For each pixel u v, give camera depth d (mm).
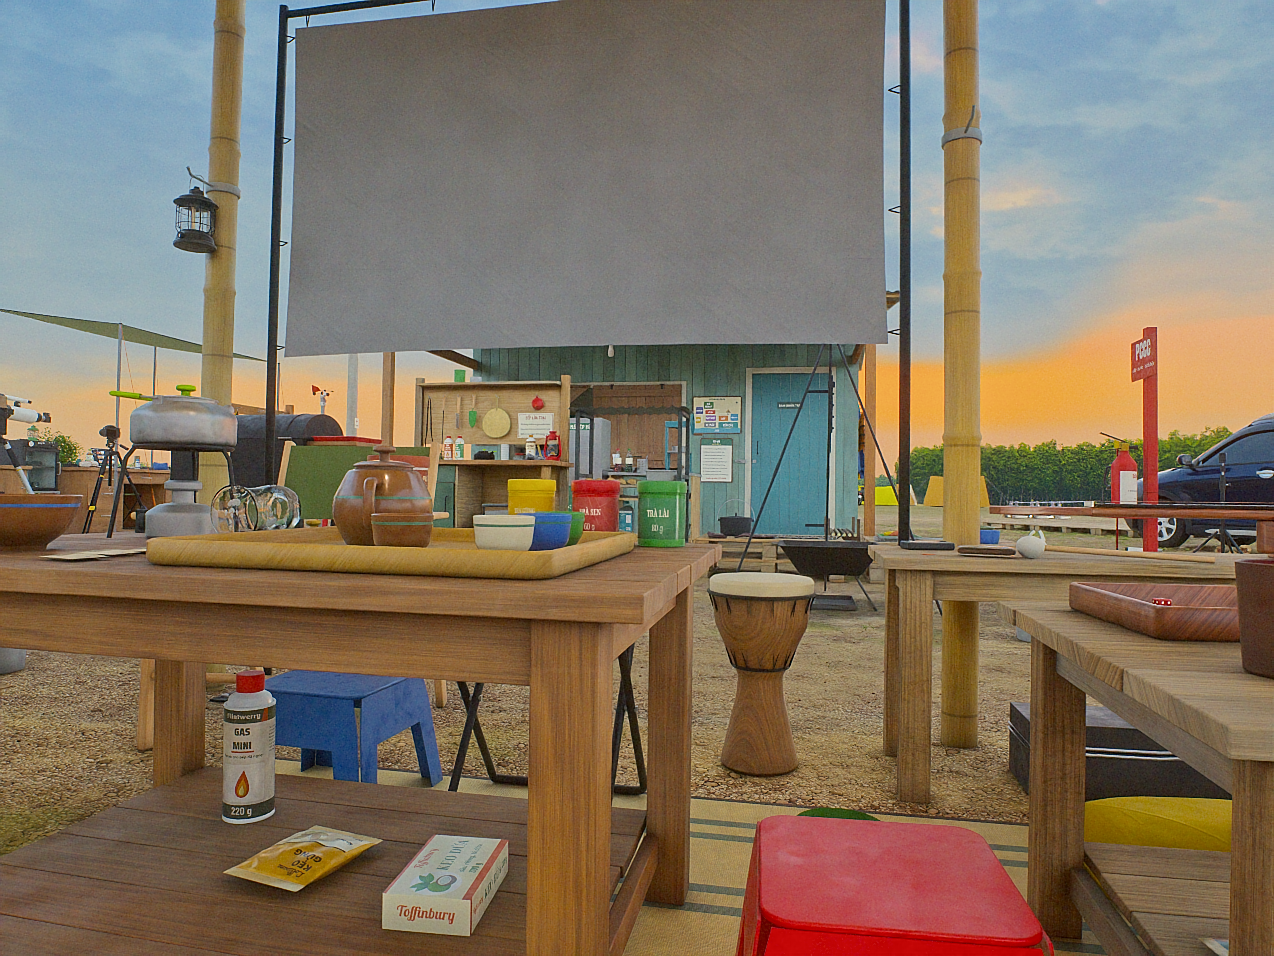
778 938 691
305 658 723
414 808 1224
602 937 675
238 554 760
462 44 2383
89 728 1980
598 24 2301
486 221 2353
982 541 5572
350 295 2435
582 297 2289
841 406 9940
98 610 769
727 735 1803
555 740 657
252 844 1085
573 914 650
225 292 2401
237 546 761
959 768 1796
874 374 7549
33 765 1706
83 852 1046
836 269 2151
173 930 866
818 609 4289
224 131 2402
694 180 2234
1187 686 651
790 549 4283
